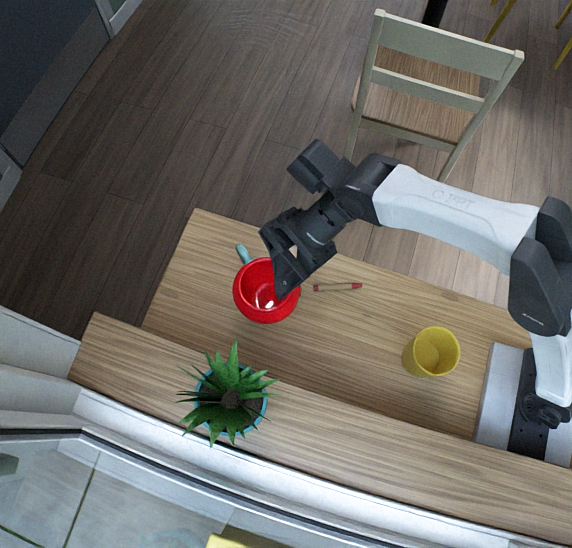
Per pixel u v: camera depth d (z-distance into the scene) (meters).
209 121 1.869
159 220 1.711
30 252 1.658
